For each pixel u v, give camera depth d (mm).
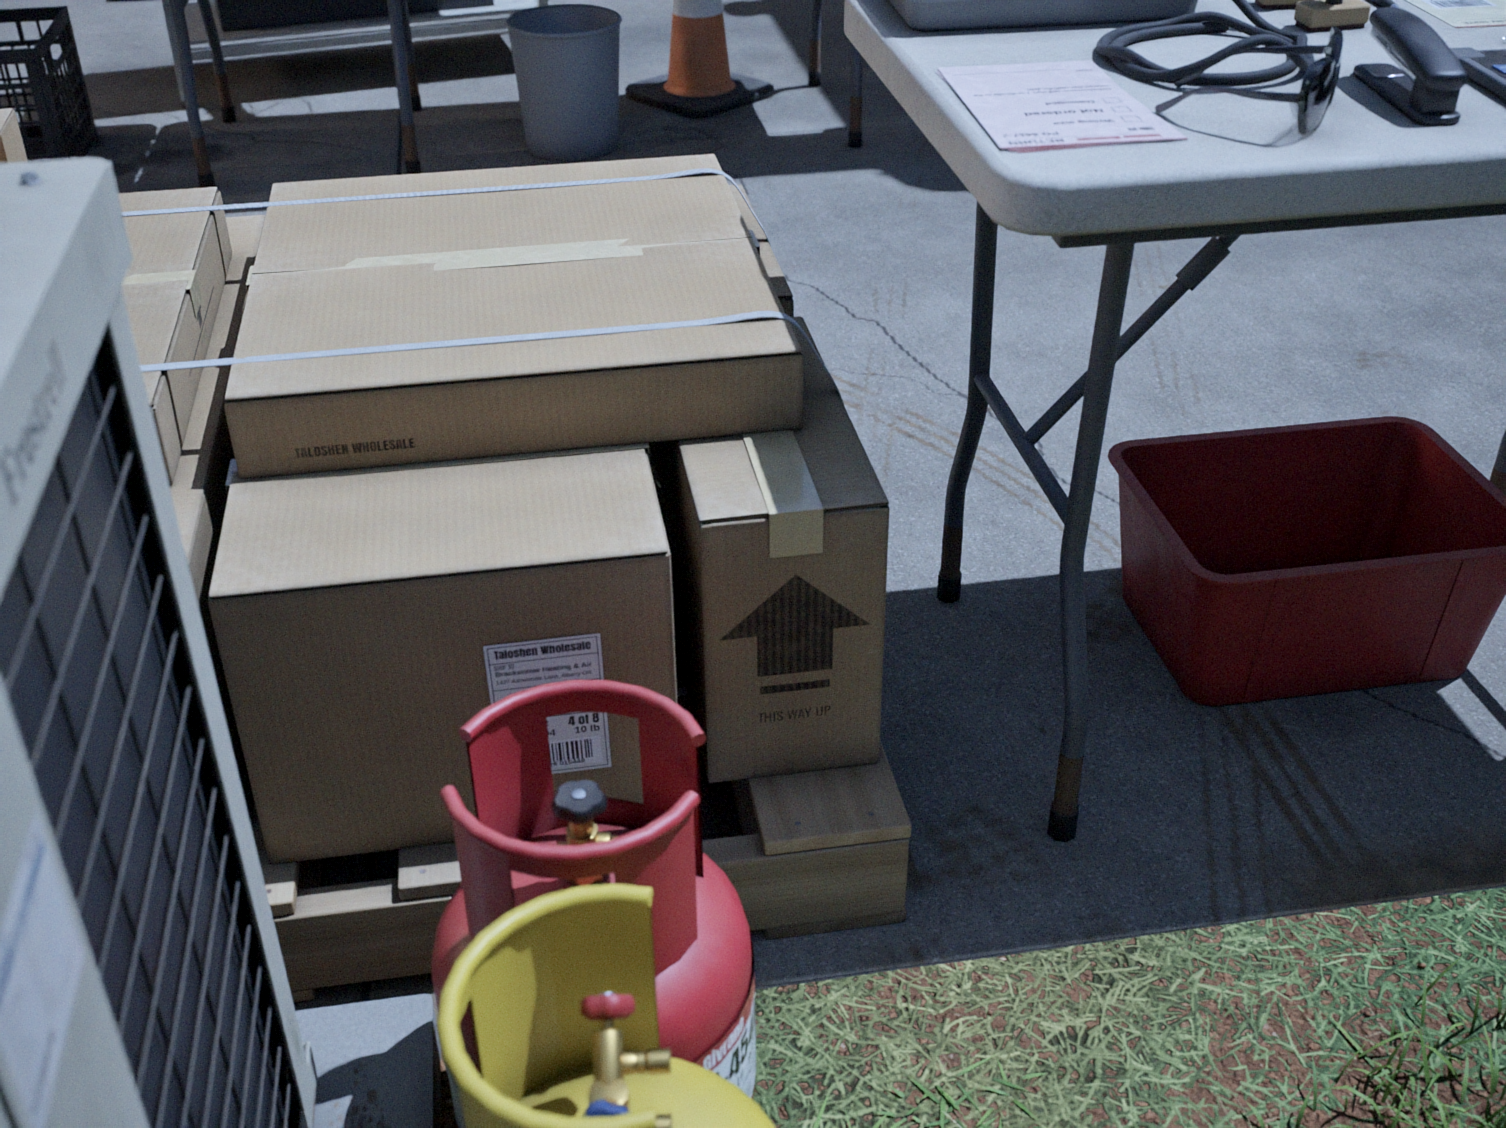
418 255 1677
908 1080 1425
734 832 1687
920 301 2800
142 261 1670
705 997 1172
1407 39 1308
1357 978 1516
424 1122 1304
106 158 3461
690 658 1604
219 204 1841
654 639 1406
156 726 915
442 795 1116
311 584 1321
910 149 3456
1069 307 2772
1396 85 1352
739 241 1698
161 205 1806
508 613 1366
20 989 627
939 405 2477
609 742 1459
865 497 1426
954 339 2672
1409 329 2685
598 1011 964
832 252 2986
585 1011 966
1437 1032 1462
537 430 1482
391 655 1369
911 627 1990
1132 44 1489
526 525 1393
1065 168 1216
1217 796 1726
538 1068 1038
